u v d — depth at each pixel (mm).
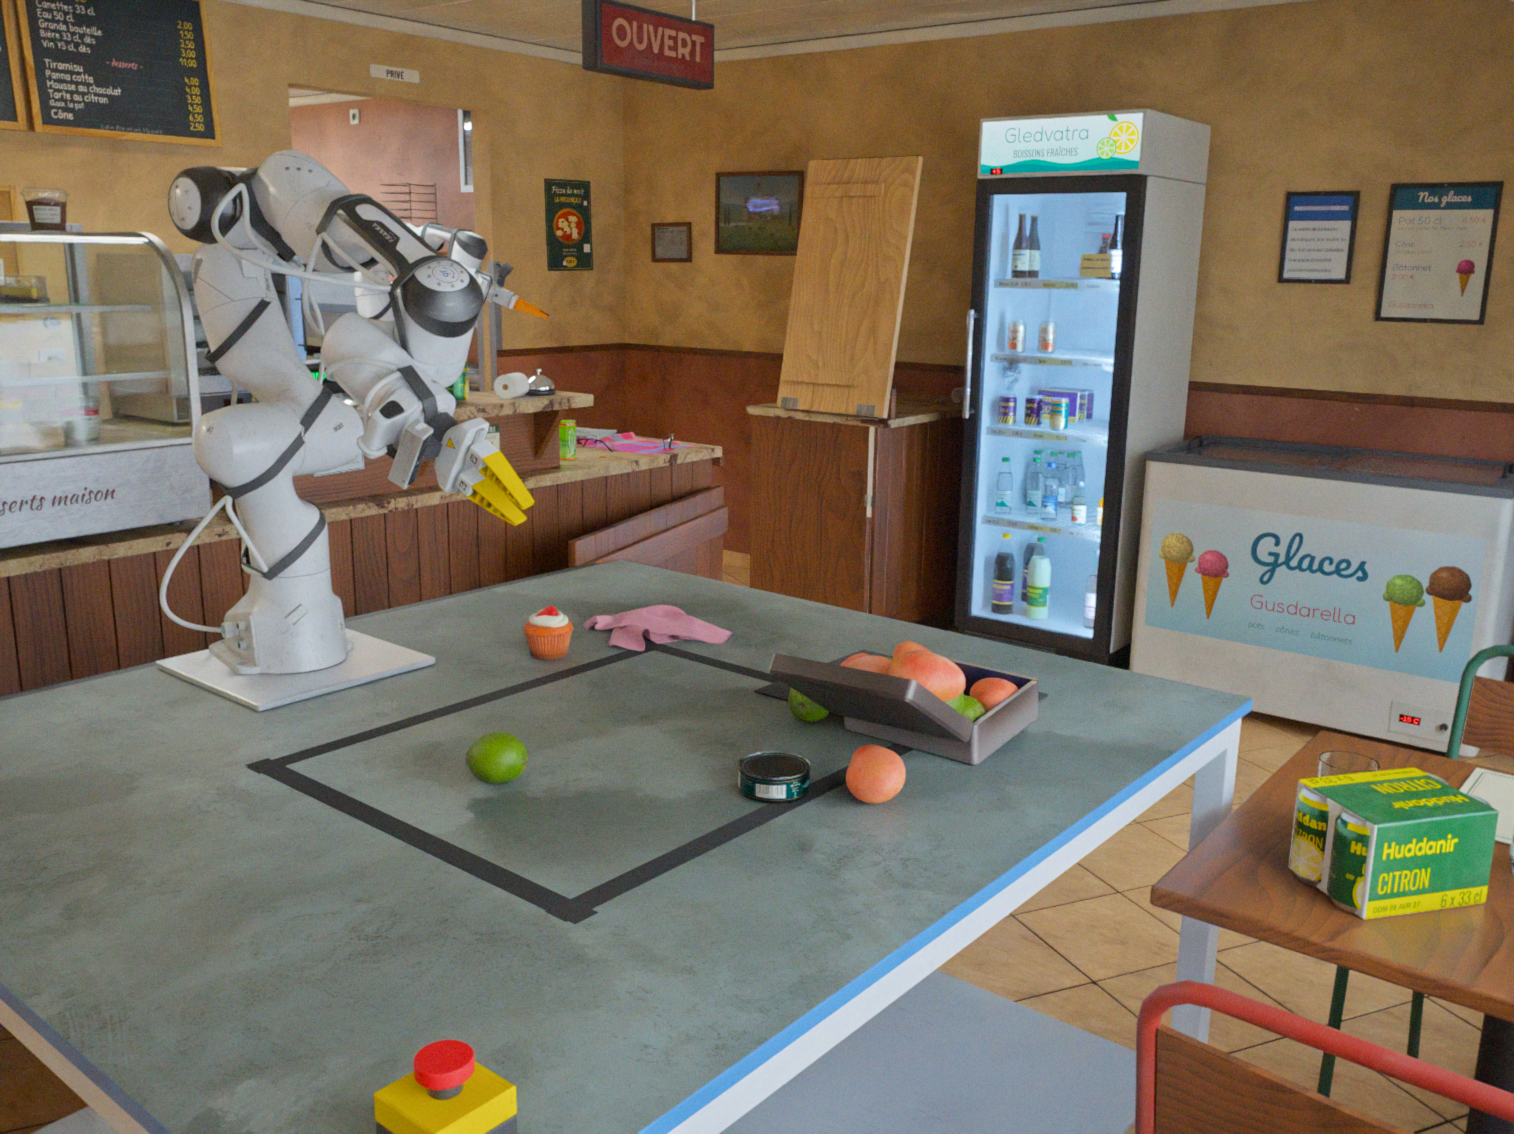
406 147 7306
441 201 7201
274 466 1791
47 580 2406
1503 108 4056
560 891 1259
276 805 1445
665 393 6416
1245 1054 2456
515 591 2391
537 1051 1004
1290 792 1810
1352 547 3917
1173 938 2878
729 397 6169
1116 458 4351
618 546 3297
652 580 2490
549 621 1974
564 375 6228
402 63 5260
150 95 4431
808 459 4832
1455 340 4247
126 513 2493
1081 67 4857
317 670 1883
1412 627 3851
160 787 1489
